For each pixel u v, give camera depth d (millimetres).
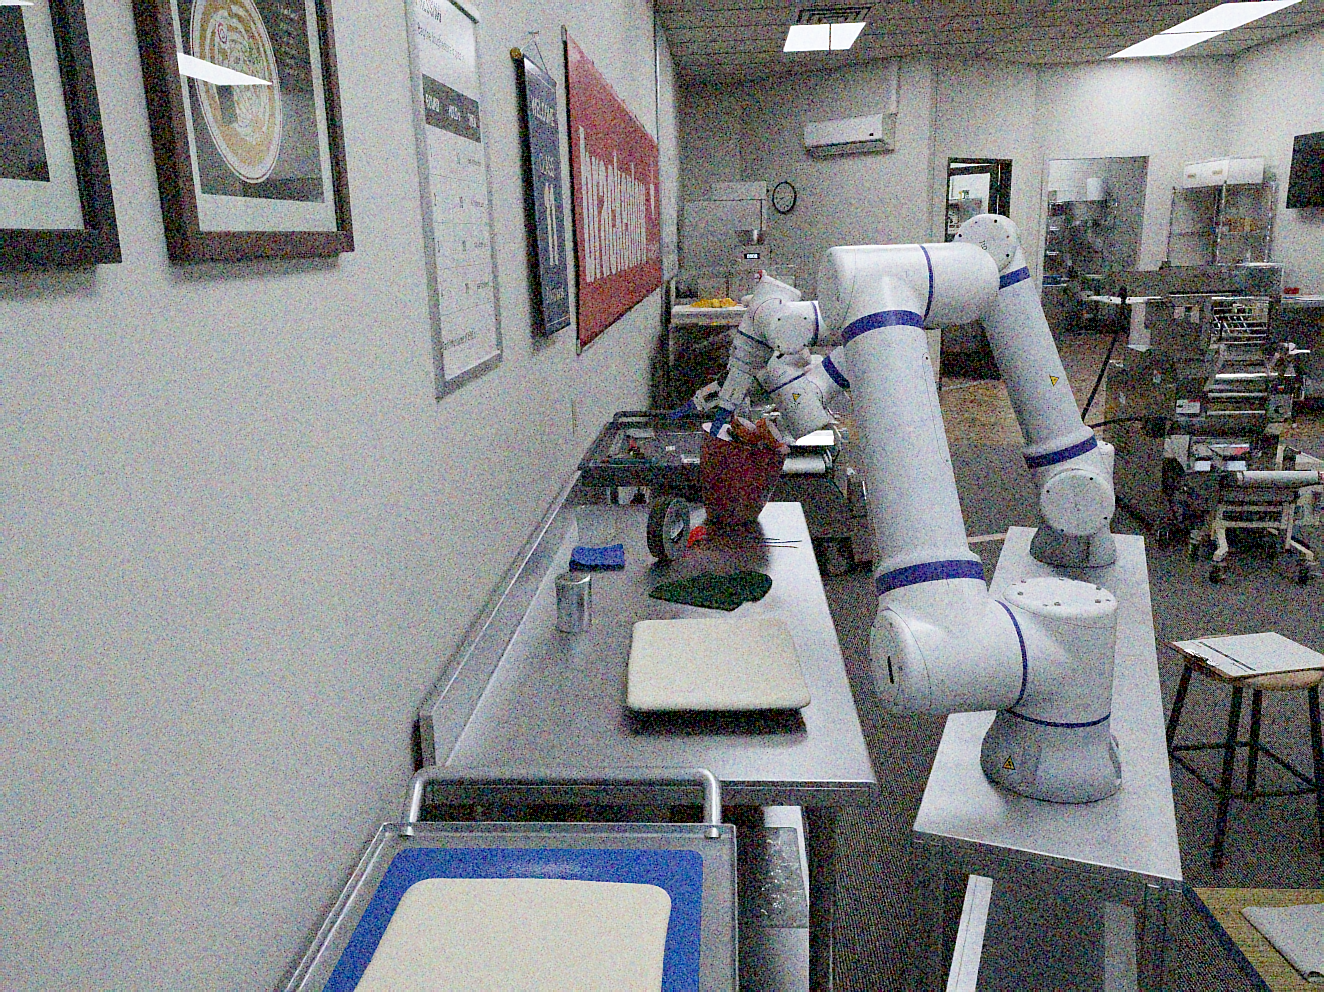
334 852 1247
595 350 3707
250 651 1035
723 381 2452
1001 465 7018
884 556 1599
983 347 10829
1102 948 1967
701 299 7176
